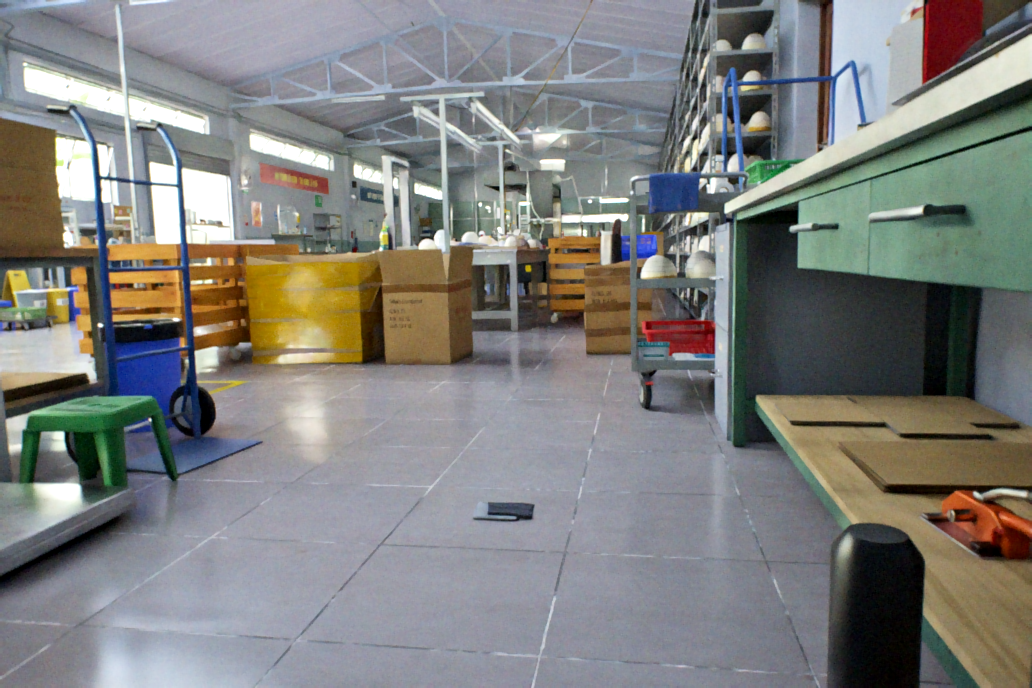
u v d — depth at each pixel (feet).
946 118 2.274
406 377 13.190
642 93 65.612
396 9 49.829
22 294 25.956
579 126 92.176
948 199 2.436
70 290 28.003
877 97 10.651
